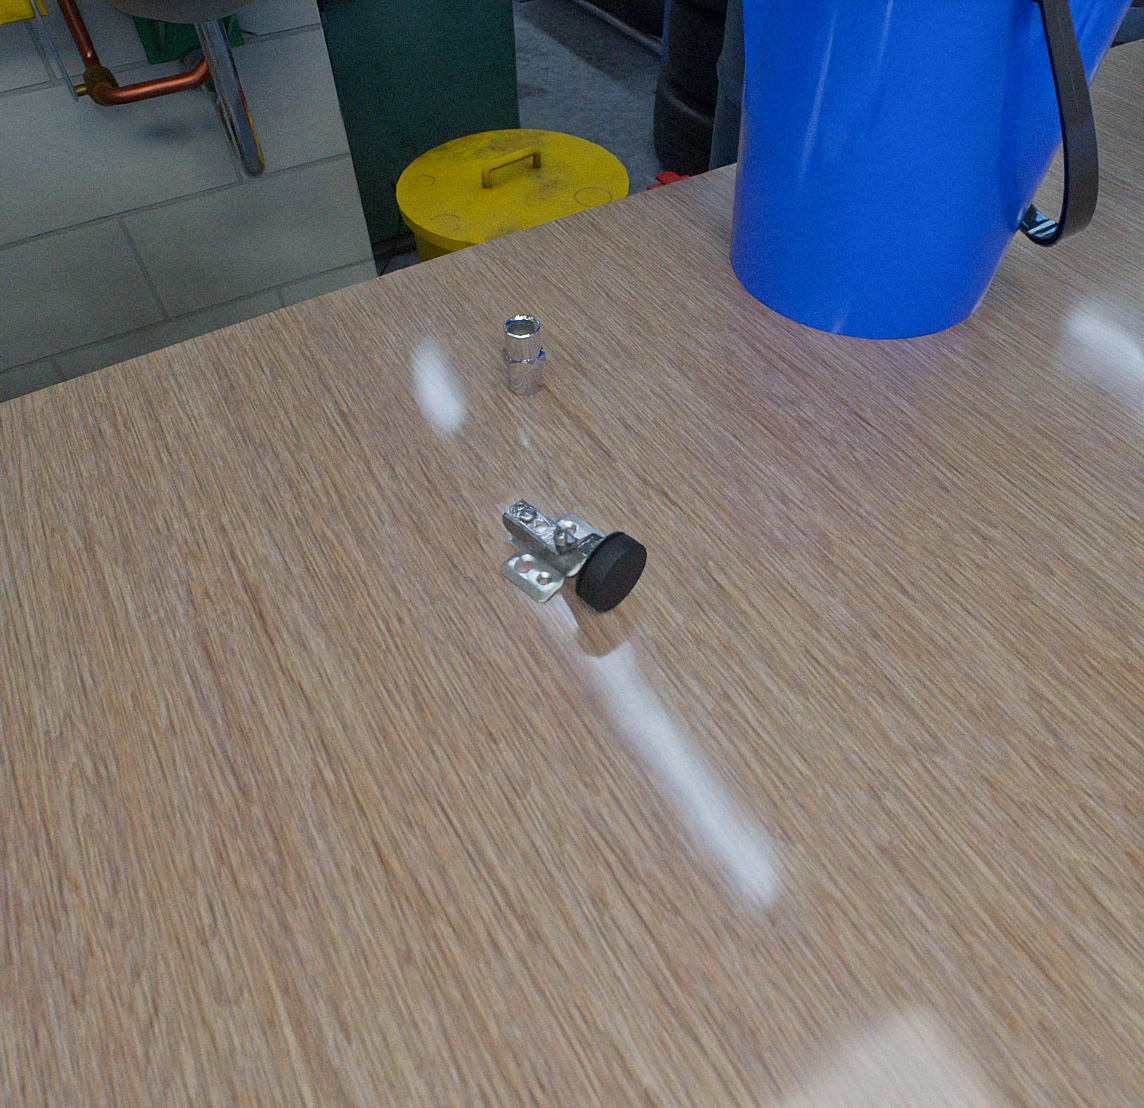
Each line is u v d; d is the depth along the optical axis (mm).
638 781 405
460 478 536
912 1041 333
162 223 1329
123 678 444
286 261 1481
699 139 2369
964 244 559
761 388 588
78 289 1334
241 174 1338
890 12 449
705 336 627
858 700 432
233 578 486
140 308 1407
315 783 406
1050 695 432
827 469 538
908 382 592
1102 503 517
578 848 385
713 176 783
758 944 357
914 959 352
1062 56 425
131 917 366
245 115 1051
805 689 436
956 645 452
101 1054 332
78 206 1250
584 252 701
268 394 590
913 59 462
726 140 1699
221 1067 329
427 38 1963
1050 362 605
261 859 382
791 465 540
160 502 525
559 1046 334
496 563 492
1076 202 496
